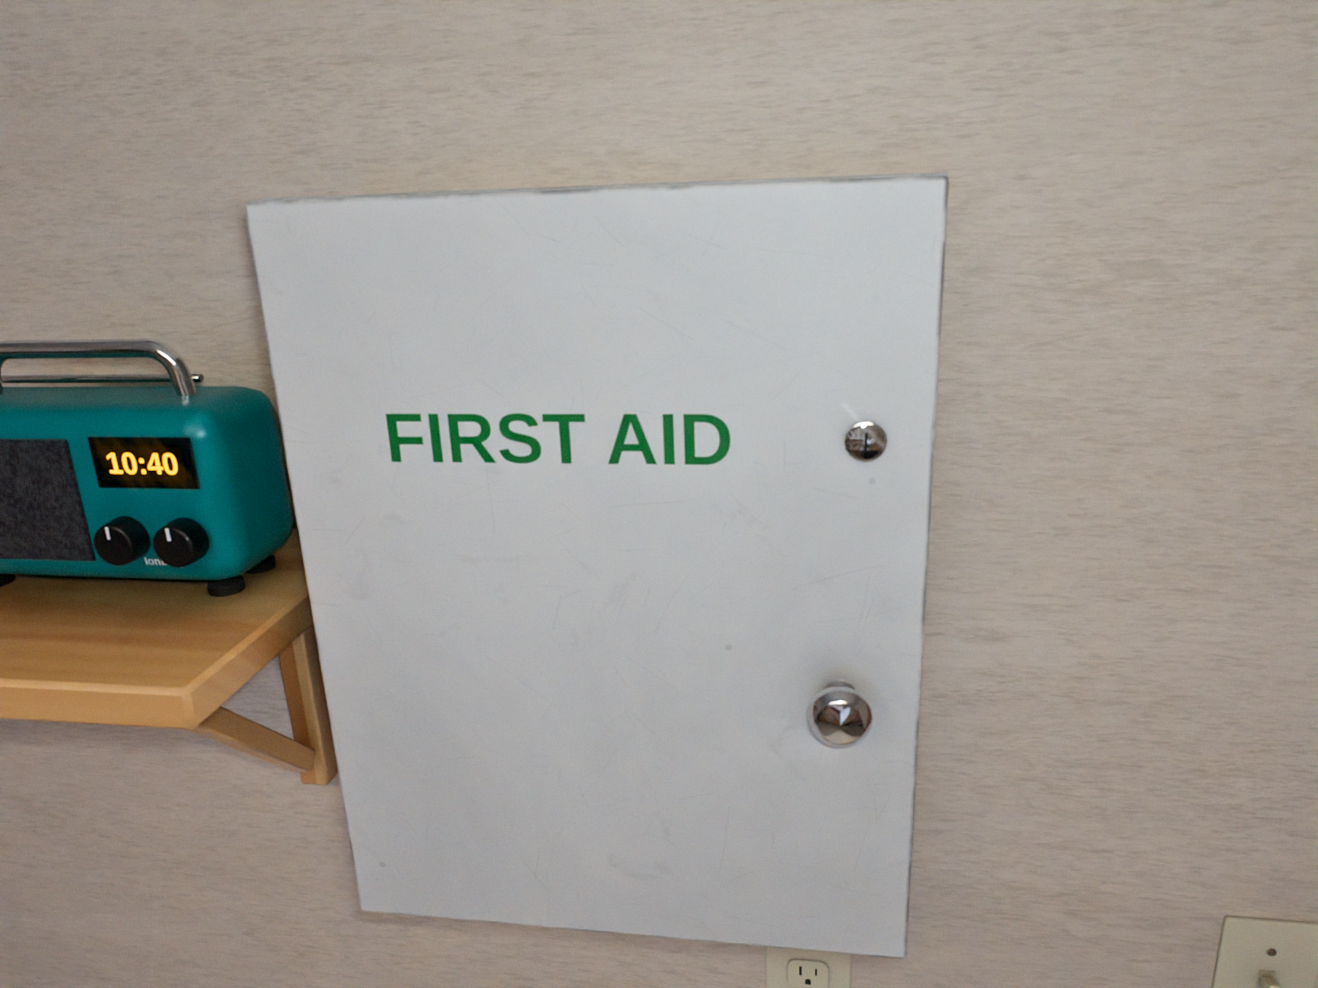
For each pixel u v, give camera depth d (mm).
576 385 498
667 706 550
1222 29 531
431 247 487
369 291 499
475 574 542
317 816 810
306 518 548
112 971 909
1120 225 570
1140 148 556
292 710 751
